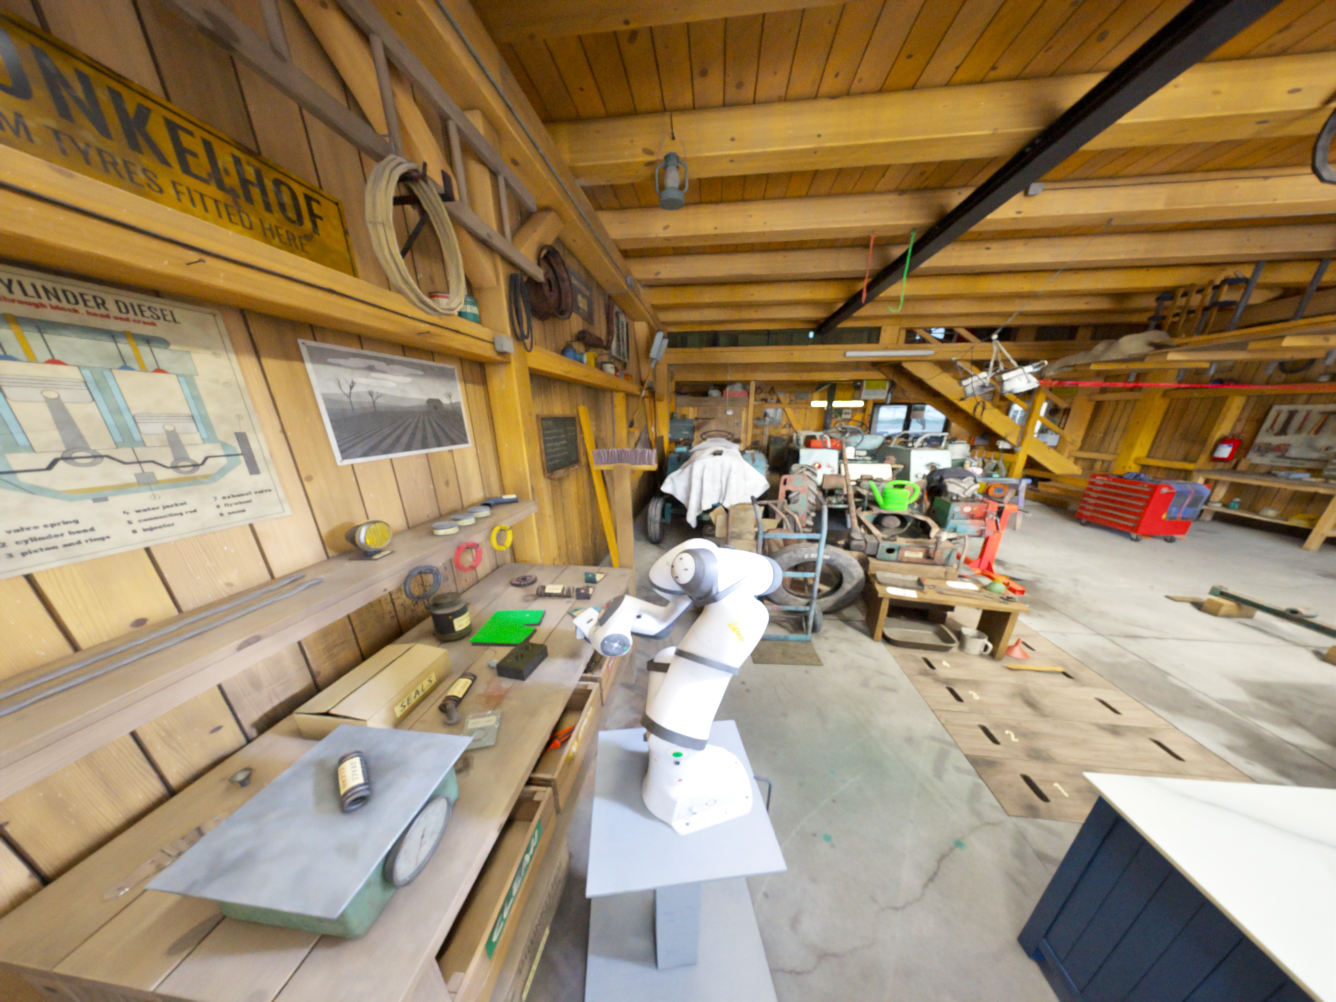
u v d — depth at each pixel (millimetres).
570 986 940
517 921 848
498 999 746
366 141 901
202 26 624
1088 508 4673
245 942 534
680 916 890
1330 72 1597
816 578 2202
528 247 1804
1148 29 1493
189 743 775
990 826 1304
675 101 1832
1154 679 2023
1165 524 4067
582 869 1182
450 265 1154
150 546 711
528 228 1908
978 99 1748
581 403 2934
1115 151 2187
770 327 5863
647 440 5590
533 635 1275
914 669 2106
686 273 3634
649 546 4070
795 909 1086
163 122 701
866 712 1802
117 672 580
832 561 2531
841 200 2620
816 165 2017
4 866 574
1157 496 3981
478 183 1453
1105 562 3615
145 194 683
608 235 2769
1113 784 814
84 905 575
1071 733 1683
